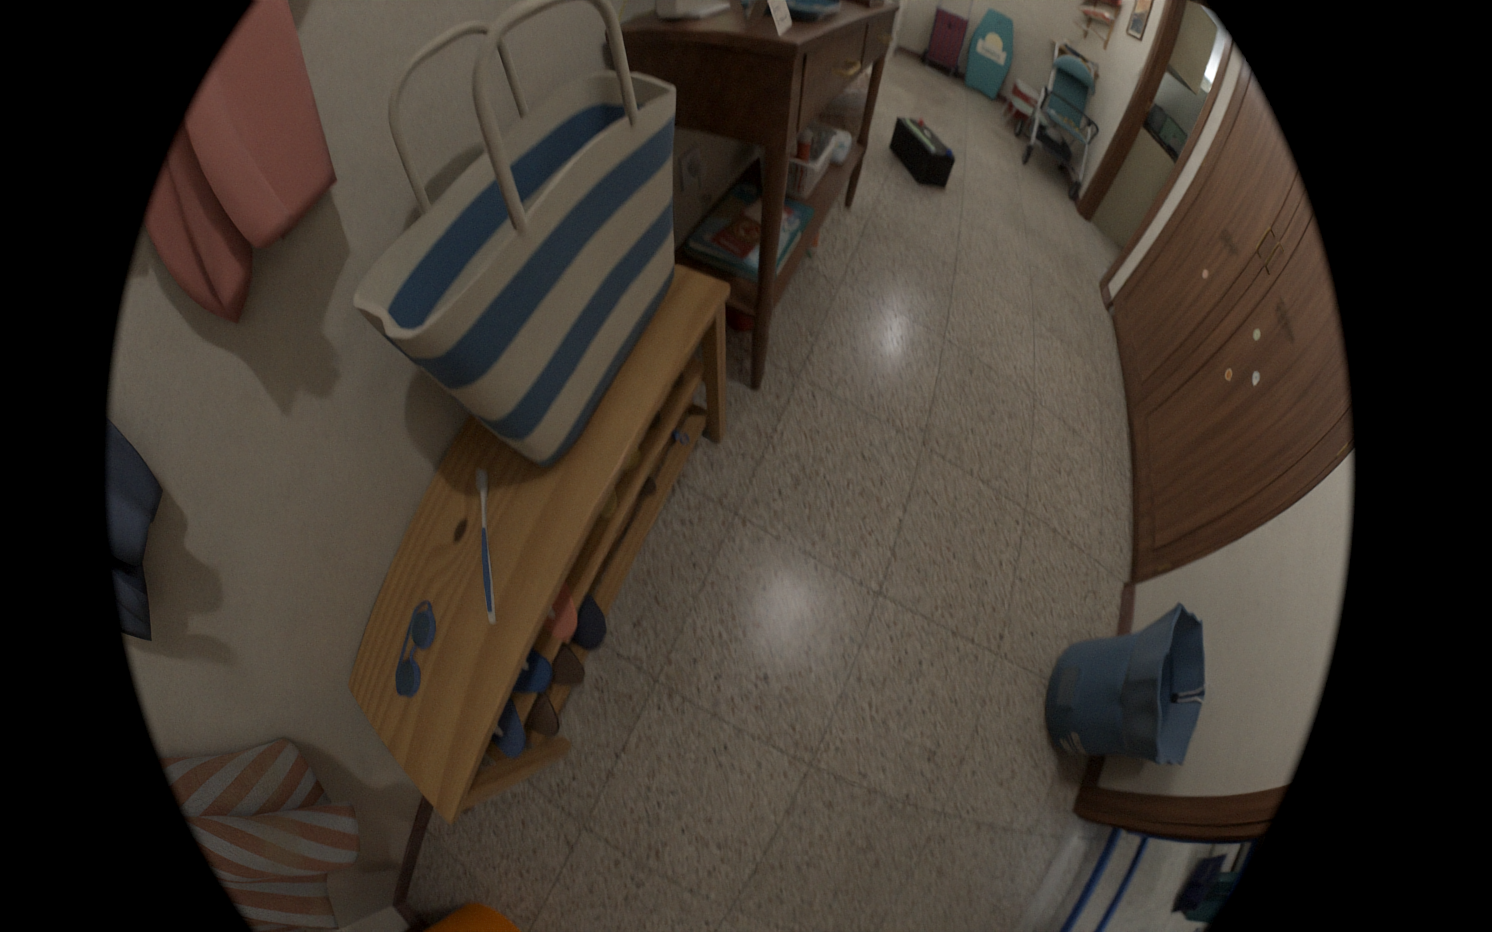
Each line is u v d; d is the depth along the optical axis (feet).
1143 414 3.094
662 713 2.616
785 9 1.149
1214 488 1.624
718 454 3.329
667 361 1.832
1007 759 2.349
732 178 3.453
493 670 1.332
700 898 2.062
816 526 3.117
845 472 3.277
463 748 1.197
